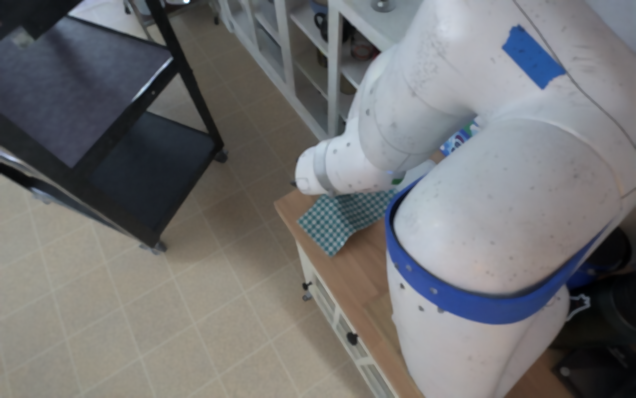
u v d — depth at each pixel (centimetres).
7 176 138.9
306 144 177.9
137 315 140.0
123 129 102.3
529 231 13.1
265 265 149.0
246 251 151.9
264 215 159.8
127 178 146.9
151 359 132.5
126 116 101.6
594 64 15.7
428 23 19.0
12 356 133.4
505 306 13.0
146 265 149.4
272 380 128.9
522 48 16.5
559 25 16.1
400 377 53.0
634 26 44.4
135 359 132.6
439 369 20.1
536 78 16.6
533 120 16.0
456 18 17.7
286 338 135.5
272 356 132.6
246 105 190.2
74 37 117.4
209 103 191.1
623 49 16.4
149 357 132.8
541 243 13.2
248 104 190.5
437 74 19.9
